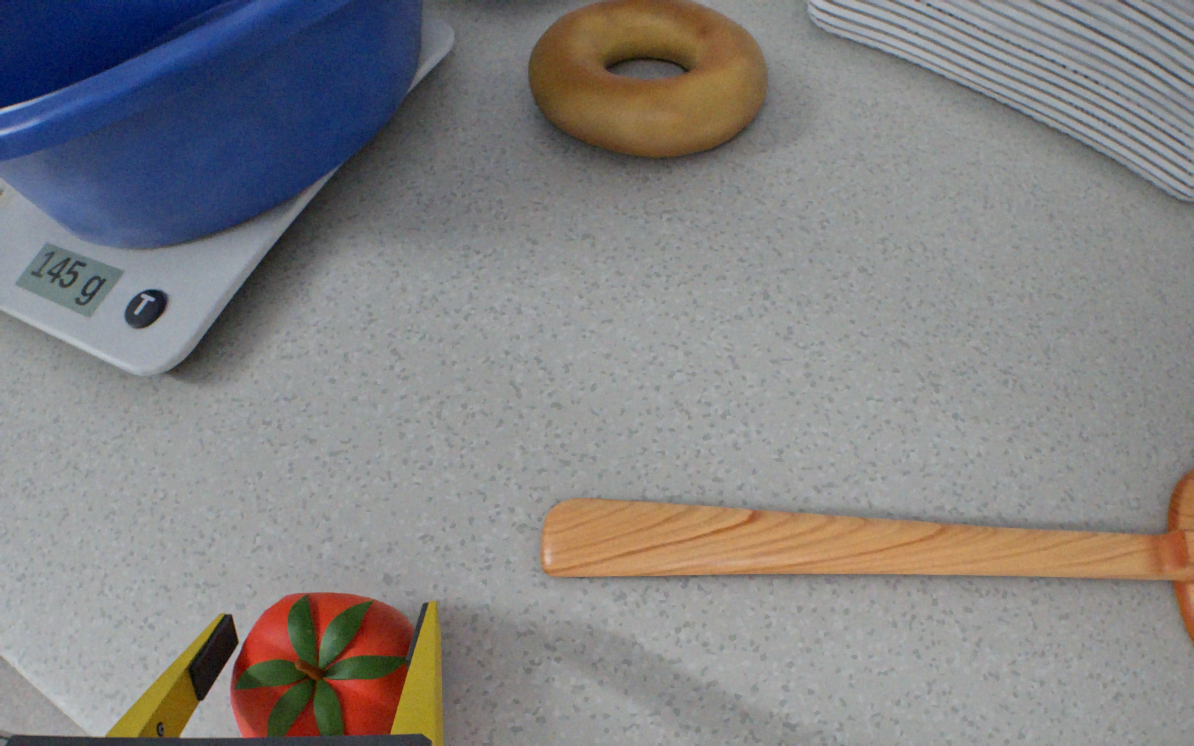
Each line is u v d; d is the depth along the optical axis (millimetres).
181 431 286
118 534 273
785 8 363
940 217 314
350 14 229
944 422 282
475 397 287
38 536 274
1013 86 321
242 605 264
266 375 292
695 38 313
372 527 272
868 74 345
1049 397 286
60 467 283
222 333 299
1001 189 321
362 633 220
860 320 296
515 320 297
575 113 302
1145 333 297
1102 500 273
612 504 266
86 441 286
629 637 260
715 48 304
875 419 283
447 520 273
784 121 332
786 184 318
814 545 256
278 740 138
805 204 315
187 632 261
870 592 263
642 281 302
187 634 261
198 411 288
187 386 292
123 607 264
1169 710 247
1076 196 322
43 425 289
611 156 324
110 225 267
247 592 266
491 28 357
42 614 264
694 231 310
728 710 252
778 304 298
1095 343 295
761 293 300
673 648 258
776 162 323
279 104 241
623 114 295
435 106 337
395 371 291
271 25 193
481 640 260
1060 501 273
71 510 277
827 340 293
